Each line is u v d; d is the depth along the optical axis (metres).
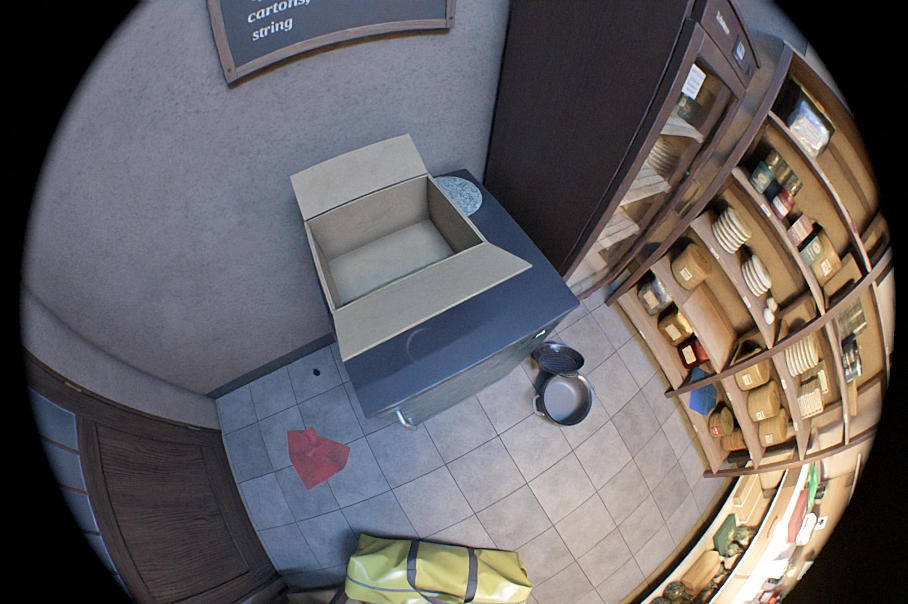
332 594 0.653
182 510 0.466
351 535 0.935
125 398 0.442
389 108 0.559
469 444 1.209
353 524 0.967
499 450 1.199
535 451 1.199
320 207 0.498
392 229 0.655
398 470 1.126
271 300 0.885
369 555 0.712
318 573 0.785
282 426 1.159
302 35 0.282
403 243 0.652
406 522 1.002
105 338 0.369
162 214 0.373
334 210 0.508
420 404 0.656
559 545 0.947
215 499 0.719
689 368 1.241
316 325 1.183
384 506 1.033
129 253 0.341
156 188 0.315
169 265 0.482
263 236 0.660
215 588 0.293
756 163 0.588
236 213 0.544
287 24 0.242
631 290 1.532
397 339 0.544
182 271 0.532
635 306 1.477
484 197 0.758
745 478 0.783
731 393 0.853
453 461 1.165
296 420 1.185
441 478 1.122
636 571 0.793
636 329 1.547
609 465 1.153
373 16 0.316
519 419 1.276
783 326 0.647
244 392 1.210
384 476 1.108
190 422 0.840
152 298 0.492
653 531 0.921
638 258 1.643
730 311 1.051
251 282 0.759
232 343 0.919
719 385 1.216
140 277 0.414
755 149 0.555
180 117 0.251
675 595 0.445
